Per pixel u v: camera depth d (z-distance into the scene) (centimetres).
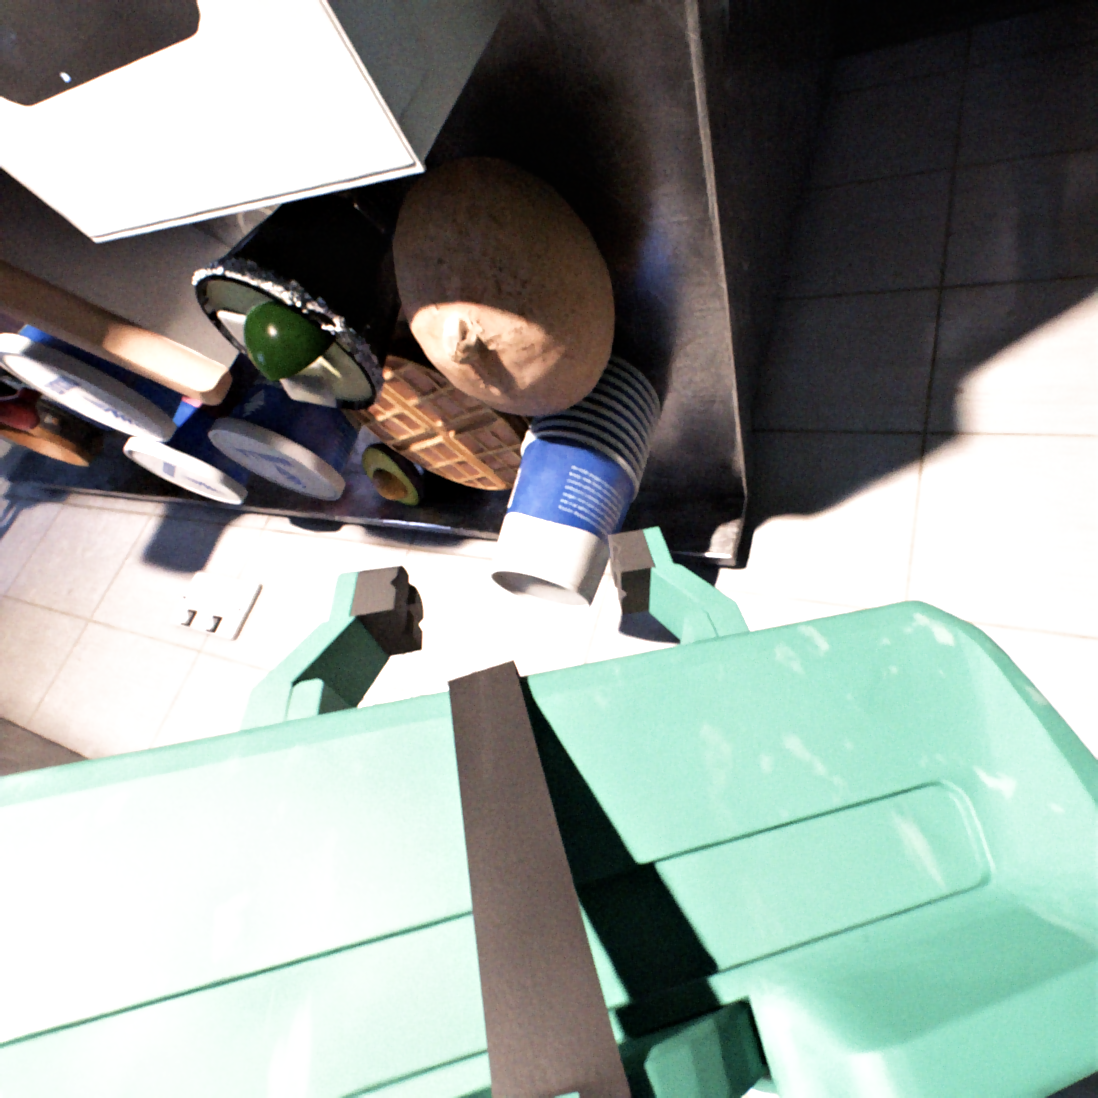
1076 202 49.8
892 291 52.5
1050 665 36.8
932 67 62.5
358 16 12.5
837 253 56.5
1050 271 48.0
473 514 54.5
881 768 7.8
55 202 19.8
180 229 30.9
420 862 6.7
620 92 19.5
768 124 37.4
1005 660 8.9
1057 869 6.7
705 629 10.3
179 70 14.0
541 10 17.8
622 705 8.3
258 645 61.8
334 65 12.9
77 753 64.6
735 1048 5.3
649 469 45.1
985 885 6.8
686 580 11.3
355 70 12.9
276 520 69.3
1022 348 46.1
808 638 9.3
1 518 93.5
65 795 7.0
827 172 61.5
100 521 82.8
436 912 6.3
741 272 36.9
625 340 31.4
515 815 6.5
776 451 49.9
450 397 36.0
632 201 23.3
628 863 6.8
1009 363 45.9
